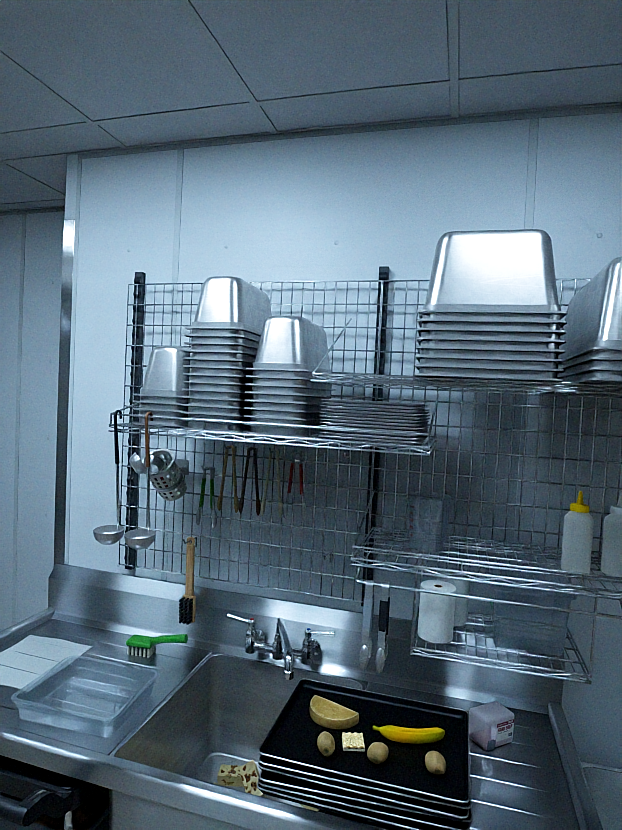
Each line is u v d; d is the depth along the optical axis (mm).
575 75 1393
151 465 1624
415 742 1238
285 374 1340
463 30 1248
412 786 1104
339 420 1311
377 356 1683
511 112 1589
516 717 1516
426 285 1678
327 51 1354
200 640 1866
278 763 1180
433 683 1648
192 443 1917
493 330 1151
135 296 1930
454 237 1199
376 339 1691
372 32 1273
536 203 1583
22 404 2738
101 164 1995
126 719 1421
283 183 1799
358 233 1733
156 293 1943
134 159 1955
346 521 1724
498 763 1314
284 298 1808
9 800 1123
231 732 1806
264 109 1652
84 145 1952
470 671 1618
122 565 2012
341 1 1175
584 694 1580
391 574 1732
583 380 1089
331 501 1781
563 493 1584
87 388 2035
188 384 1510
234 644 1833
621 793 1524
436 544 1652
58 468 2079
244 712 1791
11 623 2797
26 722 1380
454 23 1222
